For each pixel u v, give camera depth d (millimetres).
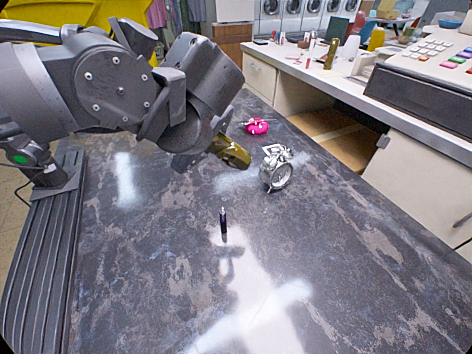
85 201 631
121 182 692
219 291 449
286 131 935
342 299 438
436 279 469
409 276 474
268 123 987
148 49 413
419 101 607
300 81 1284
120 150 824
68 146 843
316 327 402
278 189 674
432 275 475
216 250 519
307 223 579
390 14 3945
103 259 499
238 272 480
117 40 396
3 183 1665
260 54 1242
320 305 430
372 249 522
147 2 1539
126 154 805
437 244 533
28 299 400
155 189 670
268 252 516
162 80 171
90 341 383
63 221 534
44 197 586
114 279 465
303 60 1107
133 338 387
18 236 1316
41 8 1022
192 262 496
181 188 674
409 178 681
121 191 663
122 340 385
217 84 186
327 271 482
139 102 149
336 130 1243
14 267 443
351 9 5835
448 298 439
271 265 492
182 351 374
